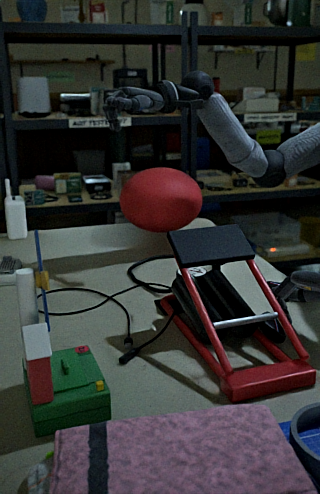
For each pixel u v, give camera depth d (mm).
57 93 4656
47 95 2538
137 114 2504
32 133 4703
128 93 936
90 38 2817
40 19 2479
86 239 1283
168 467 454
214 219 4300
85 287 976
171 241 767
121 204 1245
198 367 694
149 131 4985
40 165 4805
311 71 5252
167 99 971
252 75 5099
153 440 488
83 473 448
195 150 2541
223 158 5271
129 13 4626
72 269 1073
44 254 1172
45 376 544
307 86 5289
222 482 436
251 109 2620
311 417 569
